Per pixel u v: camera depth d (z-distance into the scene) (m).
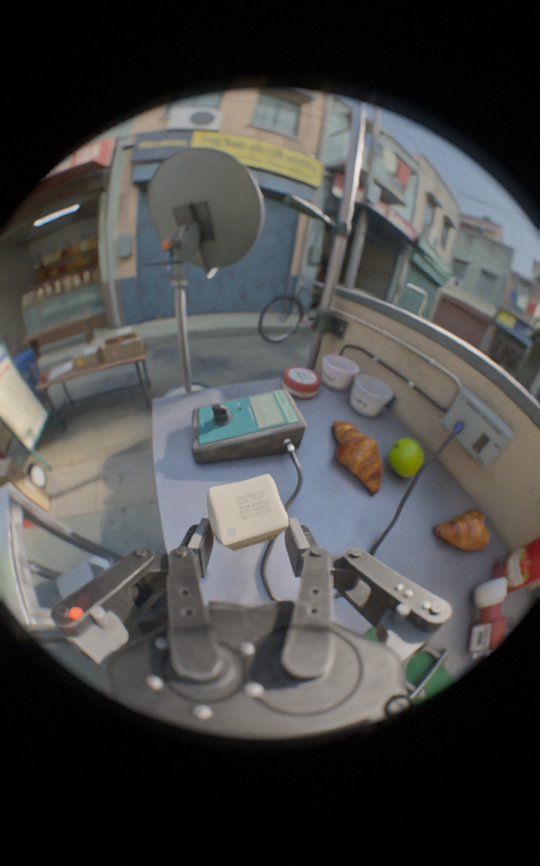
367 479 0.270
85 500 0.783
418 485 0.287
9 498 0.160
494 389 0.210
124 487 0.924
